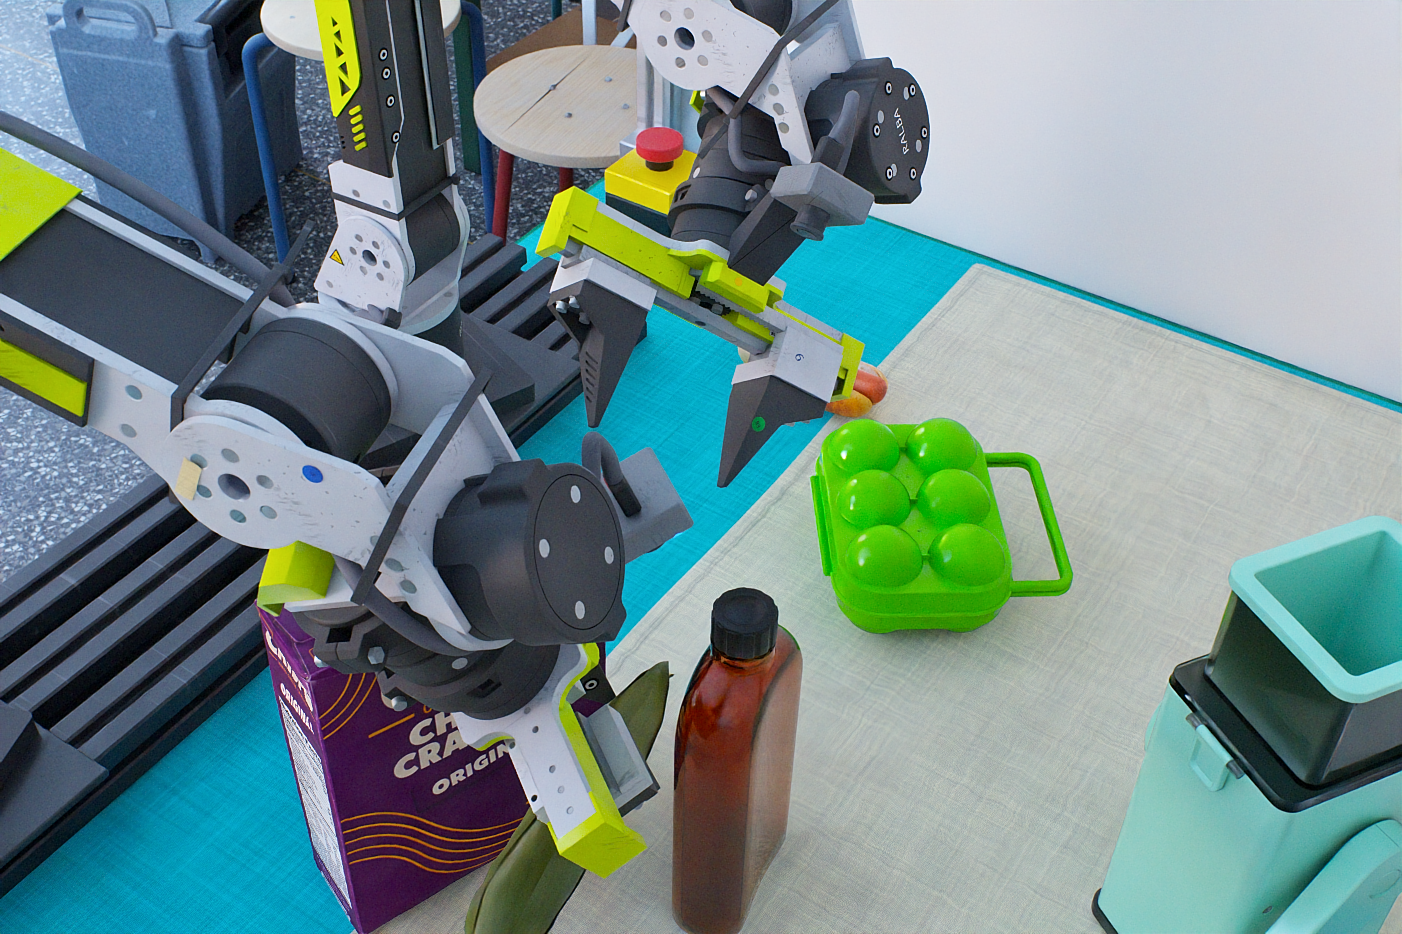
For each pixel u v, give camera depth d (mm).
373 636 568
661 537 617
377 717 765
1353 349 1226
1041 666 1020
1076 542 1106
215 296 563
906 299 1320
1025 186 1308
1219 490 1148
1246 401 1225
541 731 626
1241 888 748
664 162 1354
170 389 527
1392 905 828
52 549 1027
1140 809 813
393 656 591
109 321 539
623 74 2303
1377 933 845
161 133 2578
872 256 1366
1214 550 1102
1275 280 1230
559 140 2161
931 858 910
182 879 892
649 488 619
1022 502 1135
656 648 1025
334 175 1013
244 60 2424
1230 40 1146
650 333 1278
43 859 896
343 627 580
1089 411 1213
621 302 781
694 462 1163
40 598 995
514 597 533
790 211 784
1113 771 958
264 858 903
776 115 794
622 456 1166
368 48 926
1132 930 852
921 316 1302
